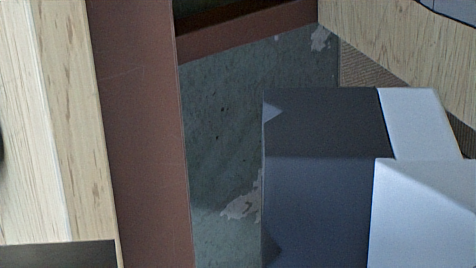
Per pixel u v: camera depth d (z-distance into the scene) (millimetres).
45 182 409
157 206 431
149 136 411
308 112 92
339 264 89
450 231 77
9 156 454
